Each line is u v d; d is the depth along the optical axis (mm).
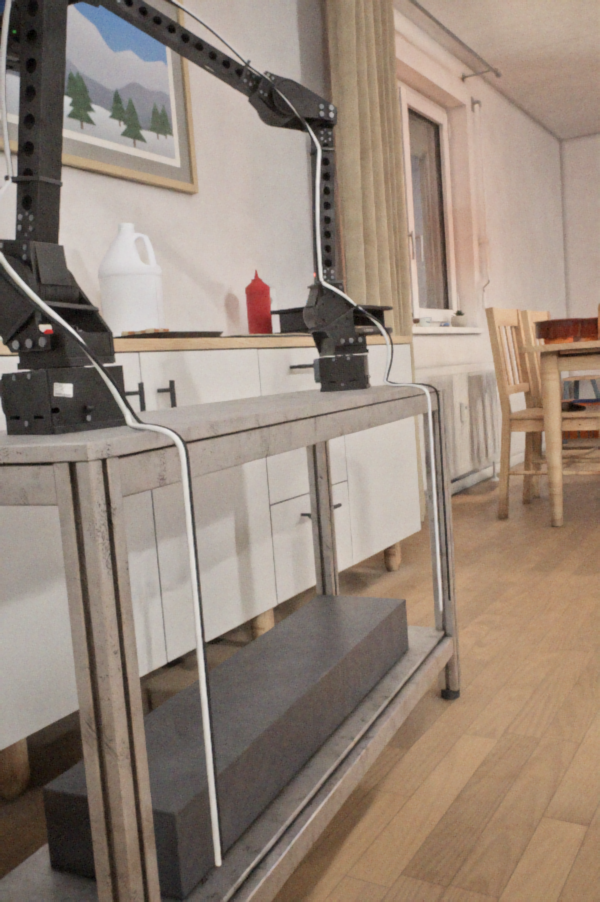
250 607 1992
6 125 859
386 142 3165
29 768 1586
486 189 4966
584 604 2346
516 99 5378
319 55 3235
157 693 1917
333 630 1482
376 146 3097
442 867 1183
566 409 3509
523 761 1472
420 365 4066
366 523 2530
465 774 1441
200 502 1830
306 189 3137
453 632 1738
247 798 1044
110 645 710
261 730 1091
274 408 1058
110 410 890
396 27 3866
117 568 724
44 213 876
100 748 732
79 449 695
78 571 712
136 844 736
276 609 2520
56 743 1688
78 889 944
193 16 1434
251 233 2817
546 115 5794
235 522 1943
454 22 4067
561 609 2316
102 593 704
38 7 861
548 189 6213
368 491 2544
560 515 3386
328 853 1237
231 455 911
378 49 3131
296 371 2187
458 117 4705
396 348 2734
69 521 708
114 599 717
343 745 1254
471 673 1898
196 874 934
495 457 4632
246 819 1040
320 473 1820
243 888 942
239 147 2762
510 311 3816
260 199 2867
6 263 830
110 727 717
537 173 5953
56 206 889
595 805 1314
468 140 4702
